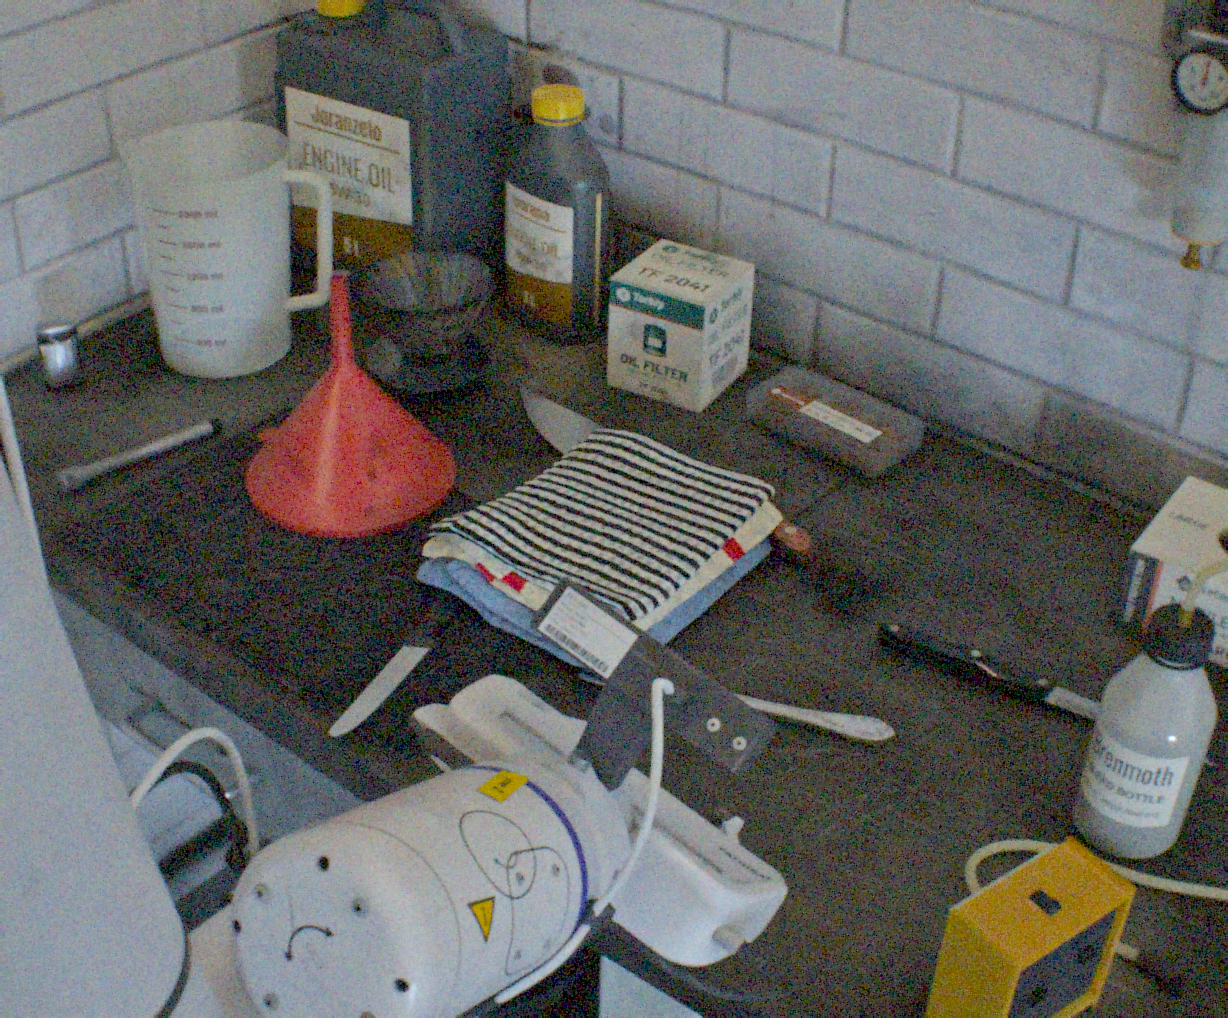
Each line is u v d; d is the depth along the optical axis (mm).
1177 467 1331
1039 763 1121
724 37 1432
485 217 1609
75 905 493
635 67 1509
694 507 1284
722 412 1477
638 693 811
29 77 1425
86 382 1497
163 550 1286
